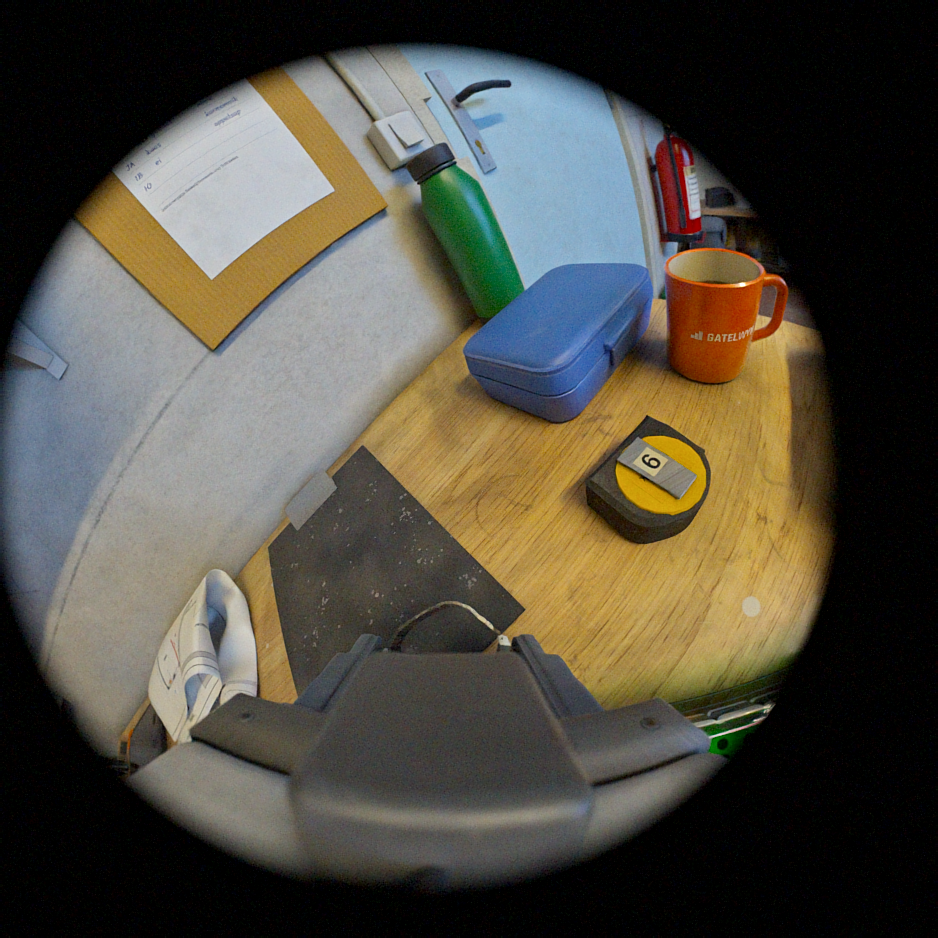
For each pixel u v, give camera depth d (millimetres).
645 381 210
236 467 363
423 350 448
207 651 230
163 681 265
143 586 333
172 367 266
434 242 370
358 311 365
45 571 220
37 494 197
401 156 255
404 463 334
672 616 117
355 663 98
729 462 135
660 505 125
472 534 230
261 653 279
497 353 234
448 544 233
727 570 108
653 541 142
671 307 157
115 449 255
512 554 200
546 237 500
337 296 340
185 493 332
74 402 204
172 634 274
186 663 215
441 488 279
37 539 206
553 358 192
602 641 133
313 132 205
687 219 582
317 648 240
